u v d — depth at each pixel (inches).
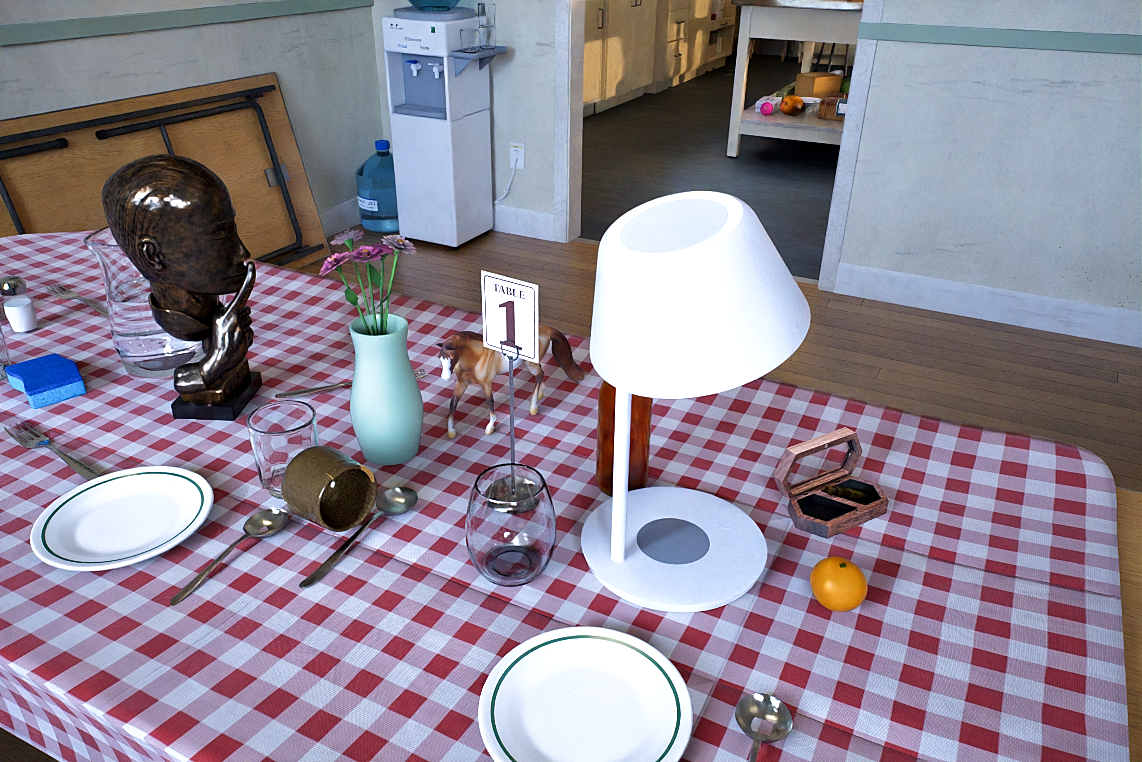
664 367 27.94
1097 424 101.45
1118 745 26.95
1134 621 32.71
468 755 26.82
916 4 115.79
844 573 31.81
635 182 191.16
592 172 198.16
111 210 39.80
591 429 44.09
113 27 112.54
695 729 27.94
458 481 39.92
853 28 187.66
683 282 26.85
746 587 32.86
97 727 29.37
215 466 40.78
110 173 114.40
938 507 38.55
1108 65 109.14
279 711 28.01
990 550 35.75
